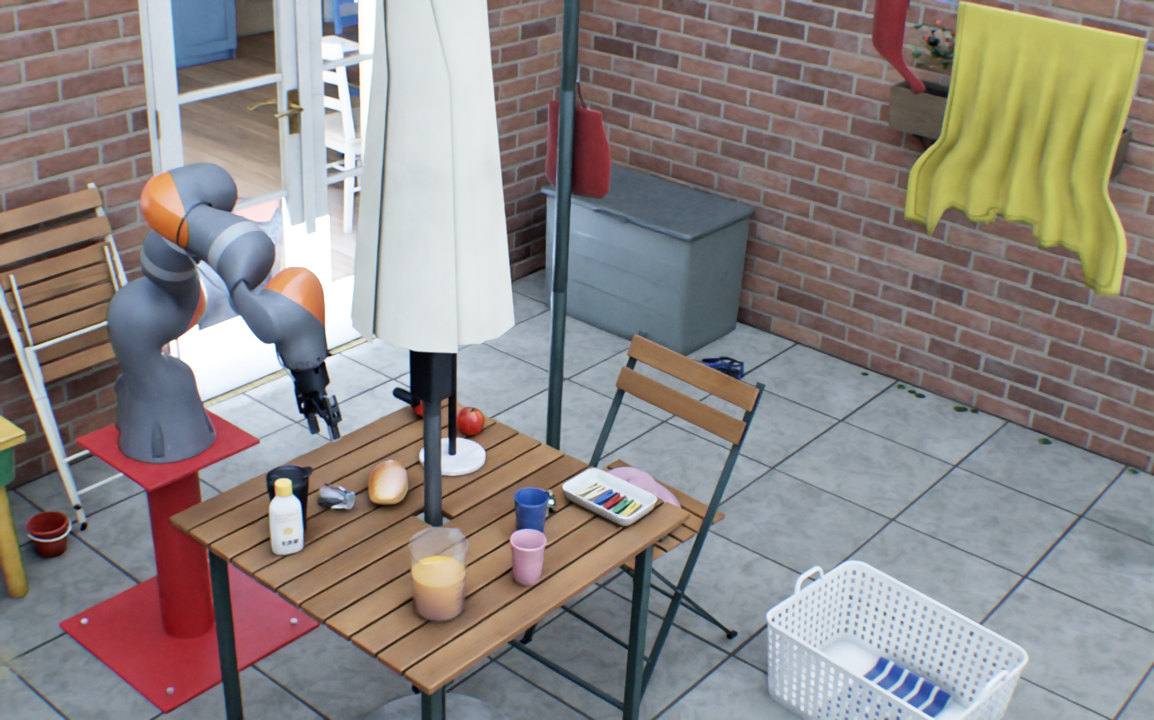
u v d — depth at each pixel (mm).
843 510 4337
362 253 2547
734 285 5386
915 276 4987
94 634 3589
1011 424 4902
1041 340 4737
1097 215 3030
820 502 4375
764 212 5339
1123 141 4230
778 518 4280
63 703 3359
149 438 3271
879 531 4241
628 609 3826
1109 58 2877
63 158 3992
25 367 3892
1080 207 3025
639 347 3541
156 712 3350
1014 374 4849
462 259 2502
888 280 5069
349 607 2605
